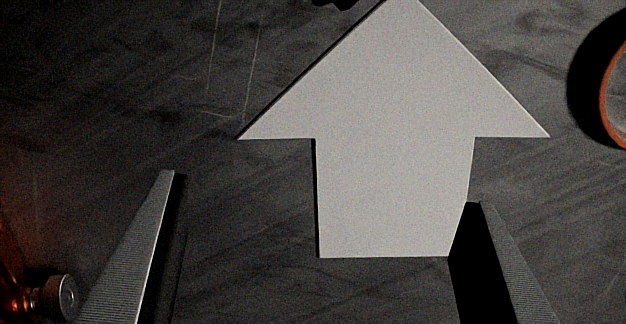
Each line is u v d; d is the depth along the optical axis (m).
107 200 0.323
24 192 0.318
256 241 0.341
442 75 0.277
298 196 0.322
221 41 0.268
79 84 0.280
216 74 0.278
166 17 0.260
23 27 0.260
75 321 0.072
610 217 0.330
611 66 0.261
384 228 0.334
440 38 0.266
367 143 0.300
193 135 0.299
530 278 0.088
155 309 0.076
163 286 0.079
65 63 0.273
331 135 0.297
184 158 0.307
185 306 0.373
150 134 0.298
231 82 0.281
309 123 0.293
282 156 0.307
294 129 0.295
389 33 0.265
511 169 0.312
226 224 0.334
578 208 0.326
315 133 0.297
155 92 0.284
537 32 0.264
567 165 0.309
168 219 0.088
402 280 0.360
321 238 0.338
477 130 0.295
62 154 0.304
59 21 0.260
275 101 0.286
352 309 0.375
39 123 0.292
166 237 0.085
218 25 0.263
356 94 0.284
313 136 0.298
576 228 0.335
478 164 0.310
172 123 0.294
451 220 0.330
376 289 0.364
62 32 0.263
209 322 0.382
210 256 0.348
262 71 0.278
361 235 0.337
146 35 0.265
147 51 0.270
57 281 0.336
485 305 0.087
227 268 0.354
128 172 0.312
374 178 0.313
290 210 0.328
